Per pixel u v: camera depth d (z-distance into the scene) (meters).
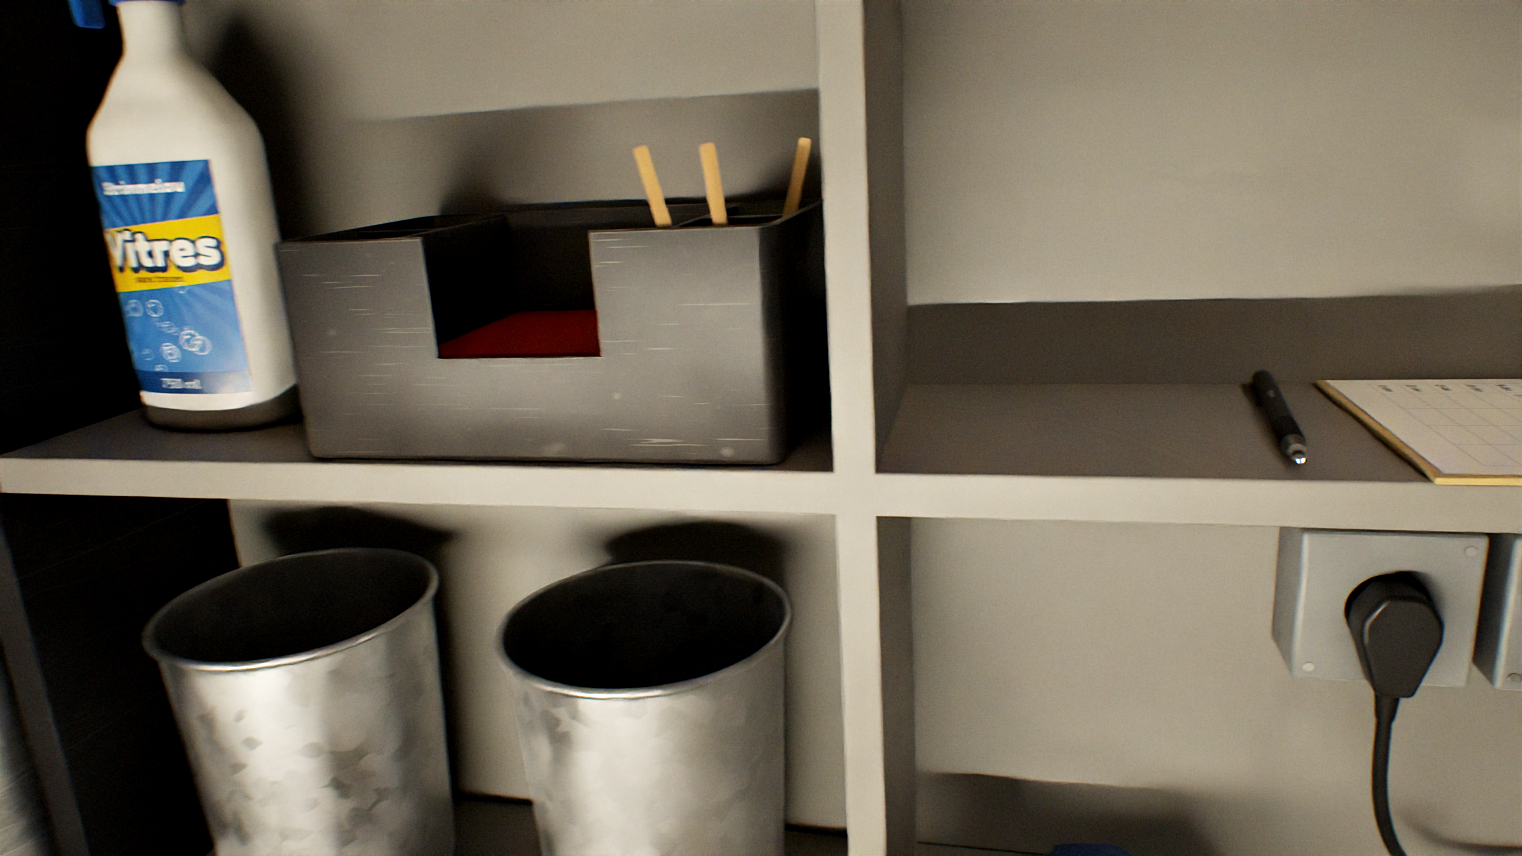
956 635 0.629
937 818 0.667
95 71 0.617
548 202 0.612
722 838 0.550
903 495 0.446
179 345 0.565
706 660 0.666
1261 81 0.512
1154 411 0.511
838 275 0.426
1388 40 0.495
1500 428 0.443
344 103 0.624
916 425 0.512
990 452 0.464
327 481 0.510
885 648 0.488
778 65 0.561
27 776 0.604
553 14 0.581
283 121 0.636
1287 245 0.530
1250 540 0.574
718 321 0.448
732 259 0.439
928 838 0.672
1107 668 0.613
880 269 0.457
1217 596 0.587
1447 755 0.582
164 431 0.587
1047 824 0.650
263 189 0.563
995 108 0.543
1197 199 0.533
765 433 0.457
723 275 0.442
